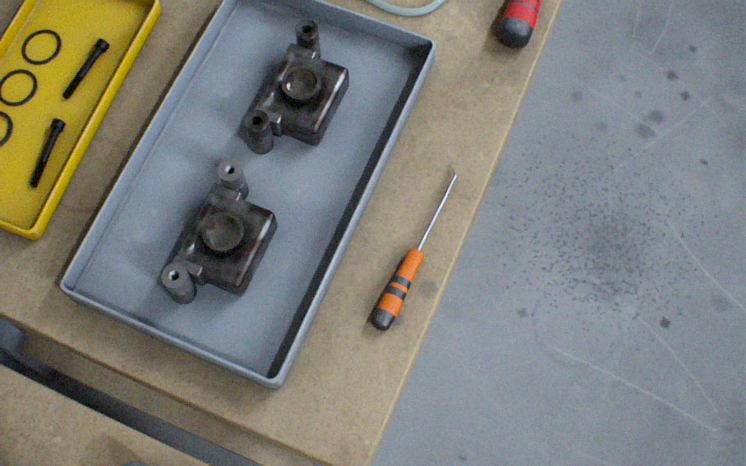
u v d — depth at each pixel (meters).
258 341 0.741
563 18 1.933
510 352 1.662
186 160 0.802
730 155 1.812
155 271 0.763
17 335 1.453
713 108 1.852
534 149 1.815
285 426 0.719
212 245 0.728
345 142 0.808
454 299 1.700
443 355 1.660
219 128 0.813
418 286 0.762
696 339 1.669
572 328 1.678
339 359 0.739
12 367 1.587
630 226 1.754
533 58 0.845
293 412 0.723
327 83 0.796
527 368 1.651
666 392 1.632
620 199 1.774
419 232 0.780
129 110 0.825
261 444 1.423
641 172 1.797
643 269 1.721
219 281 0.733
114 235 0.775
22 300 0.757
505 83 0.835
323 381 0.733
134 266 0.765
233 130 0.812
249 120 0.767
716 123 1.839
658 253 1.733
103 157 0.807
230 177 0.748
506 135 0.817
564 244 1.739
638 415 1.617
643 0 1.953
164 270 0.718
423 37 0.818
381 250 0.774
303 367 0.737
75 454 0.709
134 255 0.768
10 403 0.724
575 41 1.911
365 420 0.721
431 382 1.642
